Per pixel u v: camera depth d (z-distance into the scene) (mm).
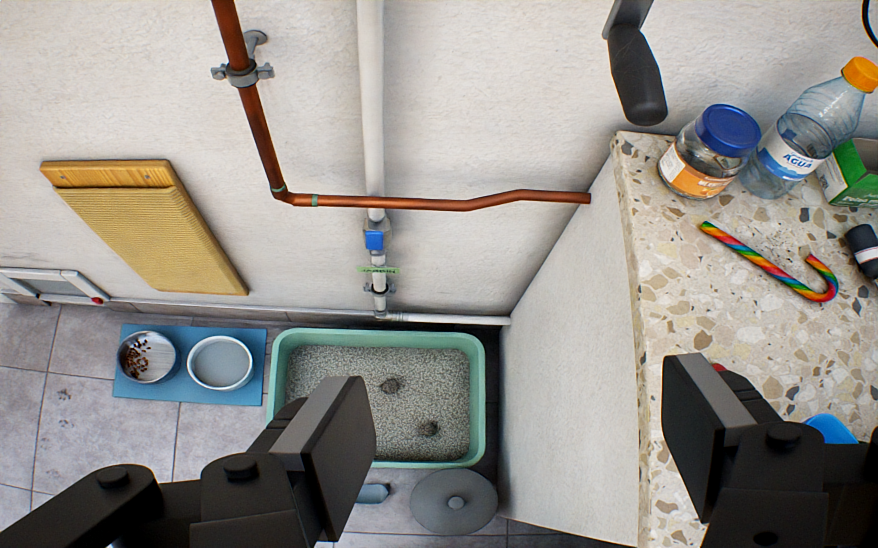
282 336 1240
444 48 531
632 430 538
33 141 674
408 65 556
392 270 977
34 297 1296
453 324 1350
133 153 711
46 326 1340
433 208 723
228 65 485
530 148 690
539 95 593
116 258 1060
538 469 884
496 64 550
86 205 791
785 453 70
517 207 832
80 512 72
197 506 82
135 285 1206
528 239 932
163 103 612
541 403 915
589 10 471
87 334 1338
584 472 662
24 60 522
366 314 1305
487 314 1309
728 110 512
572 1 462
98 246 1006
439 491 1022
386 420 1242
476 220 875
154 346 1325
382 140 638
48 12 459
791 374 503
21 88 568
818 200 593
